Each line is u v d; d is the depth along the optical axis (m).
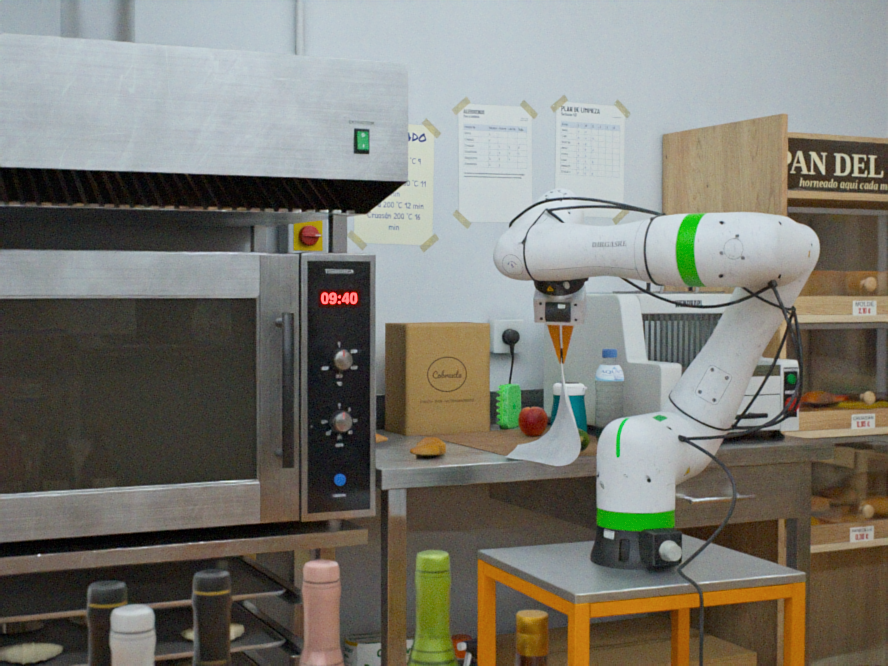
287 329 2.445
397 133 2.428
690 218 2.276
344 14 3.295
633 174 3.656
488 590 2.466
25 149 2.158
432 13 3.393
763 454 2.975
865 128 3.992
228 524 2.471
